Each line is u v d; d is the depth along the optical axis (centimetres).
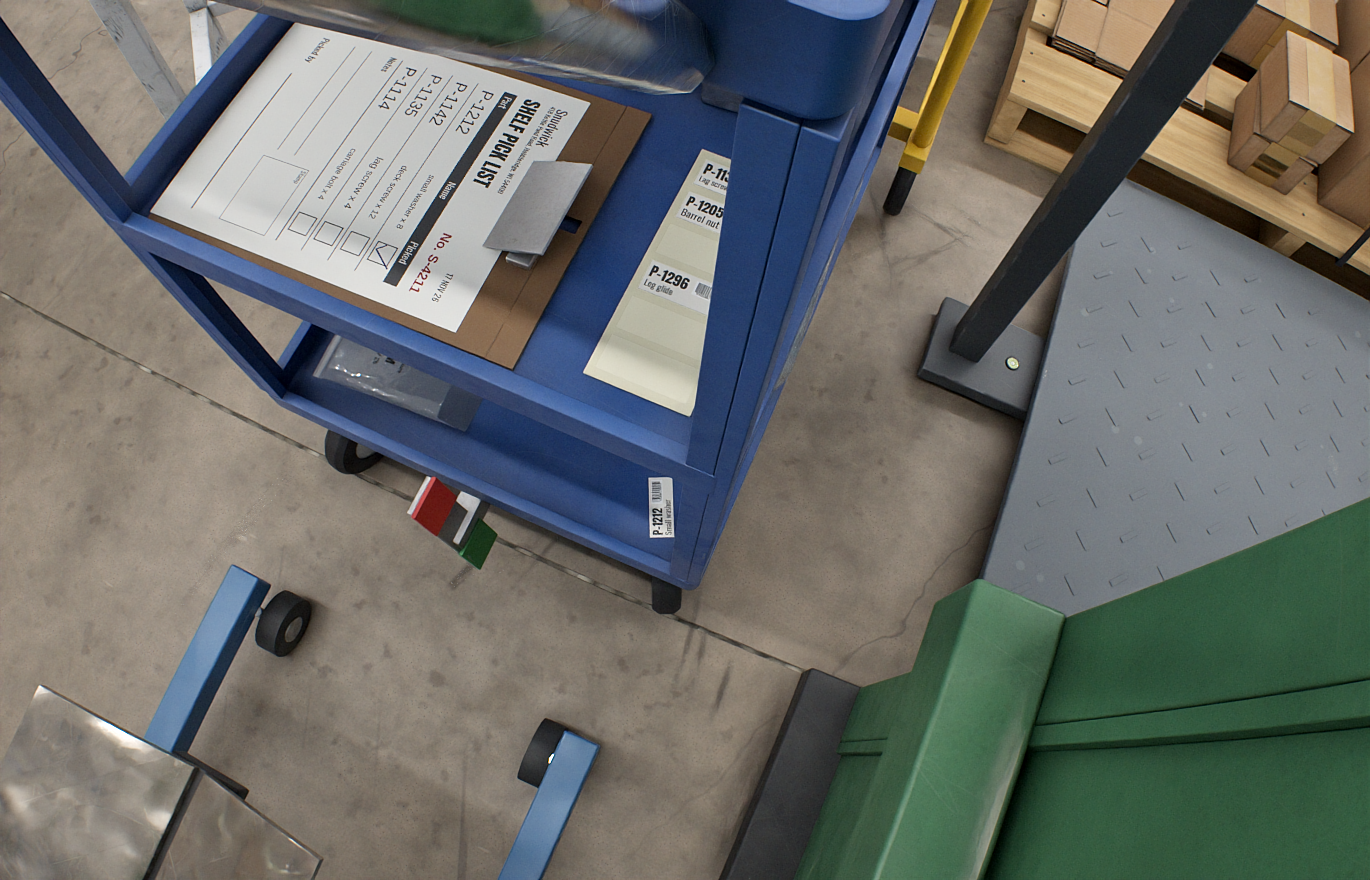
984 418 115.8
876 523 109.9
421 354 53.6
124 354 111.3
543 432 90.1
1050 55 124.7
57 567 100.5
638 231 60.8
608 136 63.1
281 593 96.2
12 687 94.6
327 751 95.9
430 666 100.3
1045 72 123.3
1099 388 111.0
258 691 97.6
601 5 13.3
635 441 52.2
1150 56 63.5
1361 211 115.9
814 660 103.5
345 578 103.2
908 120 112.7
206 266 56.0
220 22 133.4
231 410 109.7
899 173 116.1
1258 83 116.7
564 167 60.3
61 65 129.2
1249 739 28.1
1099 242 119.2
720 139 64.1
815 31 19.7
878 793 48.9
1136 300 116.3
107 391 109.3
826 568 107.5
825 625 105.0
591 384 56.6
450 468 85.1
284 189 60.0
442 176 61.0
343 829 93.0
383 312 57.1
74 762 50.6
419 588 103.4
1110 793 36.2
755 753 99.3
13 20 133.0
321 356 91.5
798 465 111.9
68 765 50.4
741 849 90.0
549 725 93.6
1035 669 46.9
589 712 99.8
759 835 90.6
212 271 56.4
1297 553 28.6
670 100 65.1
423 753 96.8
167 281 64.2
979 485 112.5
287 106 62.7
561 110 63.6
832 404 115.1
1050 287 123.9
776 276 30.1
